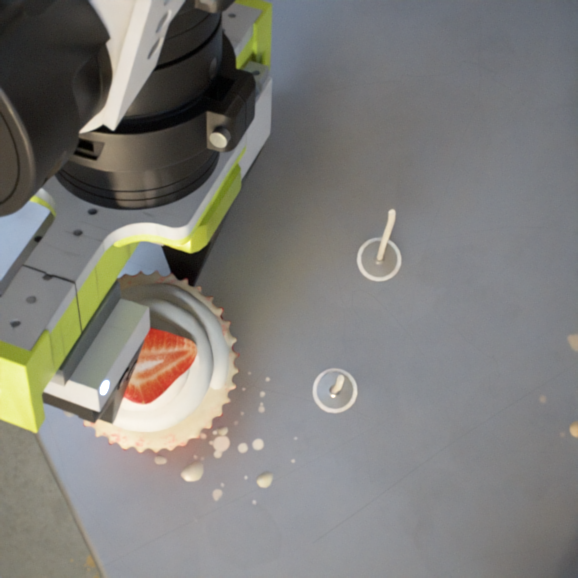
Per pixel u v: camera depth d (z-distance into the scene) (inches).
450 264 22.65
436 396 22.40
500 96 22.97
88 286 16.86
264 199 22.85
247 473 22.32
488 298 22.57
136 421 20.42
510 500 22.16
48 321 16.01
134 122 16.13
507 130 22.89
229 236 22.79
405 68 23.06
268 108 20.30
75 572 57.13
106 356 17.33
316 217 22.79
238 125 16.60
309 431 22.38
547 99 22.94
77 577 57.11
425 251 22.68
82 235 16.93
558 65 23.01
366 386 22.44
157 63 15.58
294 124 22.99
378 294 22.62
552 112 22.91
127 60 13.50
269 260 22.73
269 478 22.27
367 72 23.07
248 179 22.90
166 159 16.43
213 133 16.37
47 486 57.60
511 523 22.12
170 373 19.98
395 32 23.14
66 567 57.17
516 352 22.45
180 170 16.98
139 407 20.21
